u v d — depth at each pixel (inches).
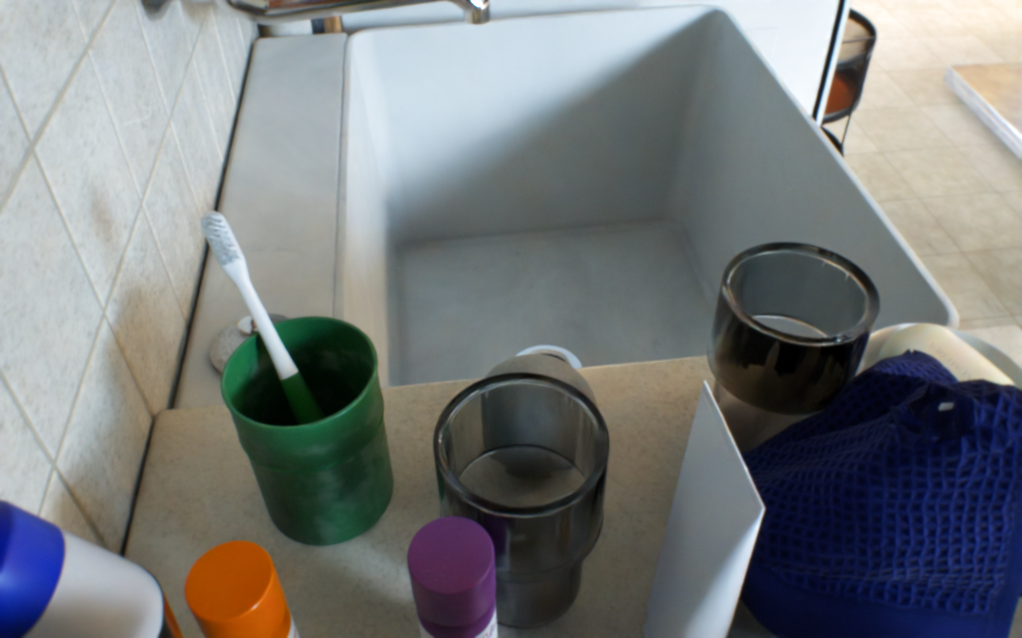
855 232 29.89
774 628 15.16
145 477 20.37
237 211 29.67
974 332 23.12
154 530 19.25
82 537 17.12
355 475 17.66
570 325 42.72
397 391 22.13
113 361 19.66
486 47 41.23
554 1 44.00
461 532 13.92
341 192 30.37
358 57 40.30
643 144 45.48
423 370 40.71
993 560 13.76
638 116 44.42
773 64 47.80
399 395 22.02
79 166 18.72
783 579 15.38
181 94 27.36
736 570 13.34
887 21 119.21
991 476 13.10
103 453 18.63
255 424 16.05
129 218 21.58
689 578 14.21
